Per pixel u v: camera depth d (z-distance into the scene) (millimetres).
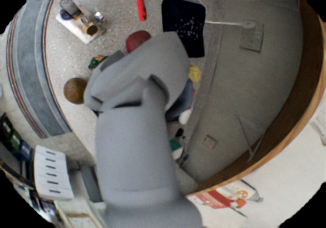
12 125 356
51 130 859
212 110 561
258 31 227
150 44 88
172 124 507
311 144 130
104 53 244
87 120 311
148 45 88
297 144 197
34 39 322
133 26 240
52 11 71
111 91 81
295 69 186
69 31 149
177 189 56
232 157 497
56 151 968
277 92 273
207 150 656
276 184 228
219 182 279
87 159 1437
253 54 309
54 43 140
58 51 160
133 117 73
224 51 407
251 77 350
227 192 315
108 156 55
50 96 736
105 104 89
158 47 86
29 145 607
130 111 75
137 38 217
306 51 93
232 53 381
